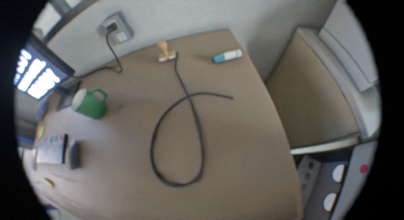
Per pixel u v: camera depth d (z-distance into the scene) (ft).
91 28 1.009
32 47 0.449
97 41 1.206
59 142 0.968
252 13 1.250
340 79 0.903
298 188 0.587
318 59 1.195
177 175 0.770
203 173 0.755
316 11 1.040
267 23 1.390
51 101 1.534
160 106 1.032
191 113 0.961
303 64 1.535
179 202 0.684
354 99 0.736
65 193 0.732
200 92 1.035
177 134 0.902
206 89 1.040
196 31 1.464
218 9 1.194
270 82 2.750
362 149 0.363
